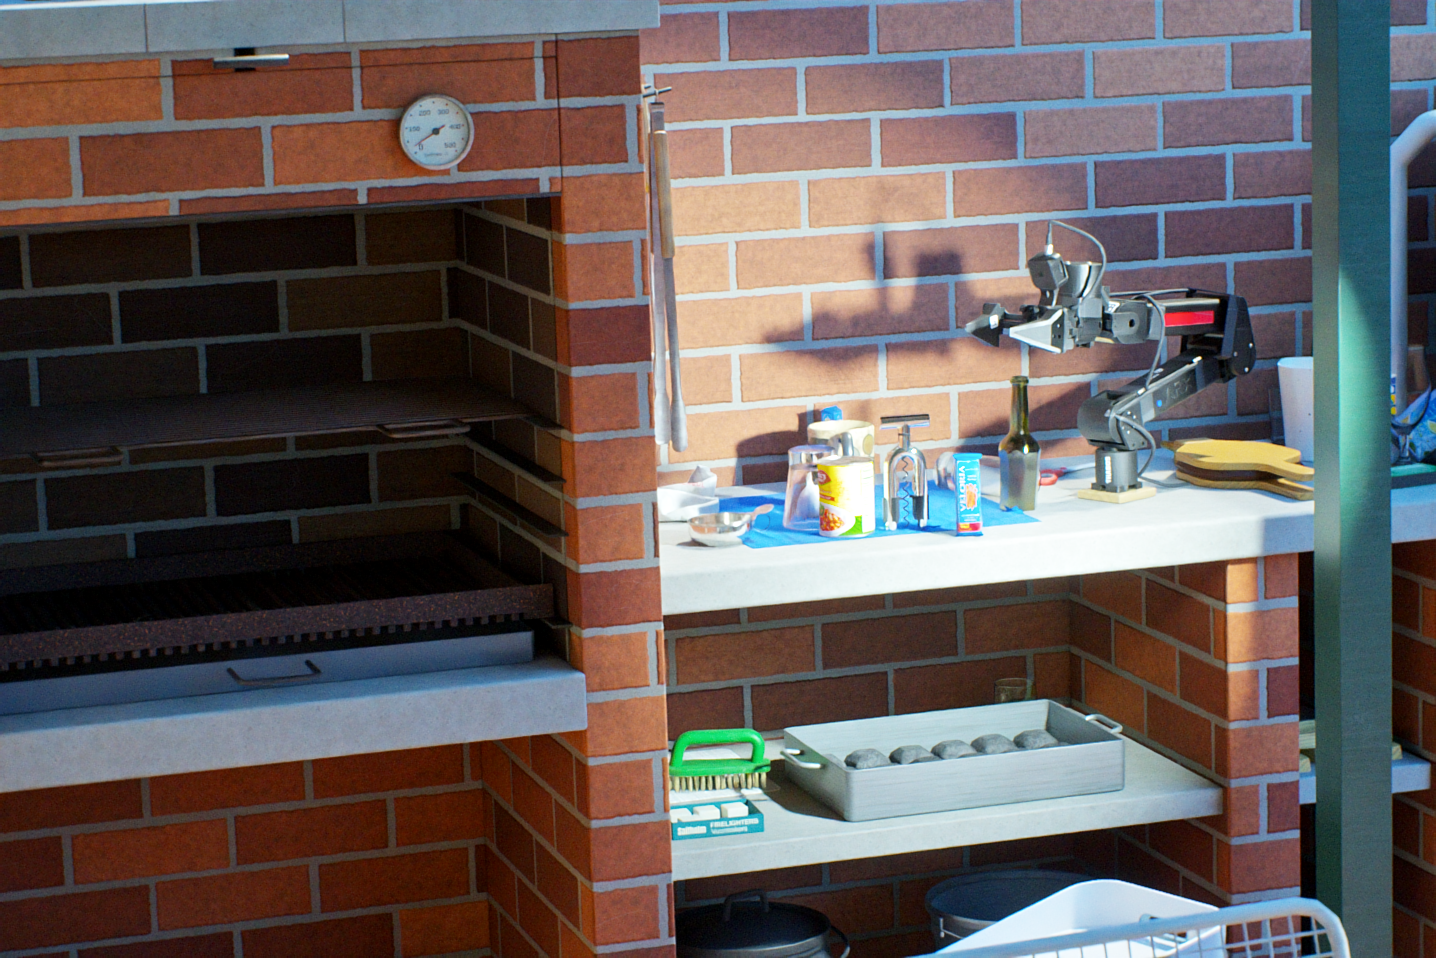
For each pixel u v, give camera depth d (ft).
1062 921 14.416
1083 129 17.765
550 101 14.544
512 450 15.785
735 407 17.432
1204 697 16.663
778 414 17.506
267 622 14.843
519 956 16.536
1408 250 18.425
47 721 14.401
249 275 16.215
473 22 14.328
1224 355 16.989
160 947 16.591
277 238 16.228
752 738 16.750
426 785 16.865
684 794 16.738
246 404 15.707
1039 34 17.613
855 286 17.525
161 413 15.534
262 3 14.057
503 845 16.651
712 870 15.826
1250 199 18.105
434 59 14.370
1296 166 18.155
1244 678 16.415
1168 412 18.151
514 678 14.884
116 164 14.046
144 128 14.058
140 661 15.308
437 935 16.999
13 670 15.216
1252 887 16.599
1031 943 10.750
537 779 15.904
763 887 17.877
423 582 15.908
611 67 14.600
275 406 15.621
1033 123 17.678
